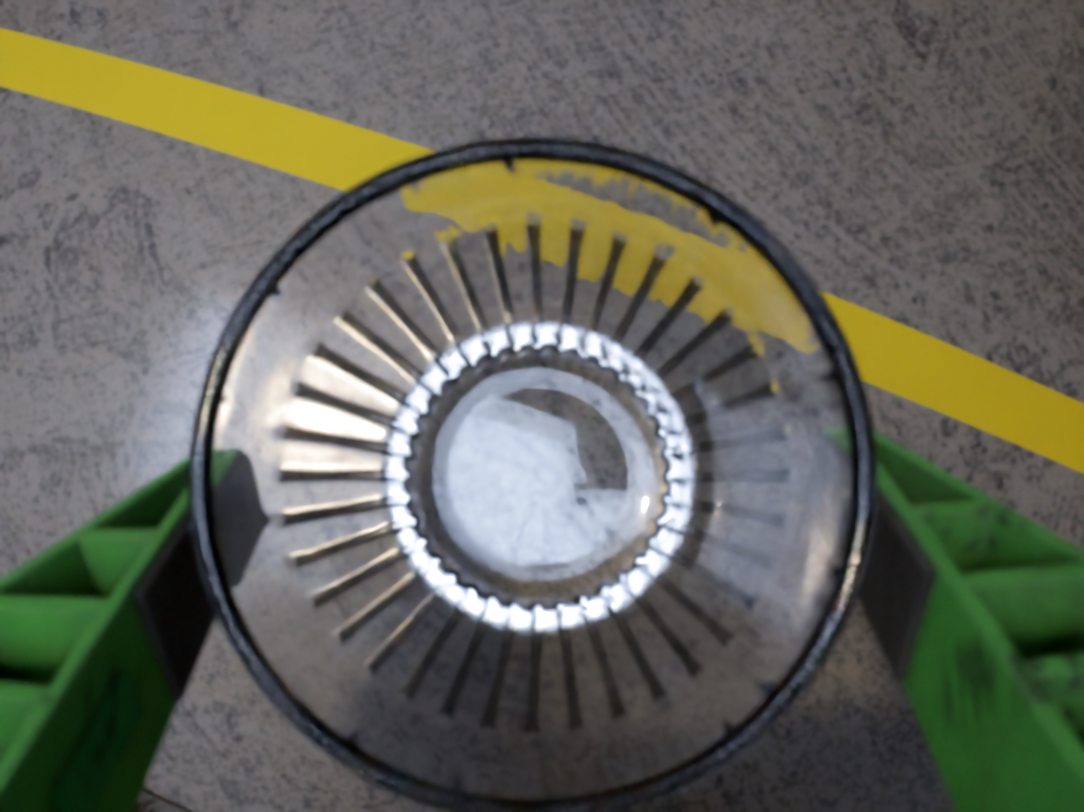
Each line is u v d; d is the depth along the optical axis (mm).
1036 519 179
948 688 74
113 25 195
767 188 186
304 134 191
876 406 182
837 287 184
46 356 190
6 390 190
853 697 178
